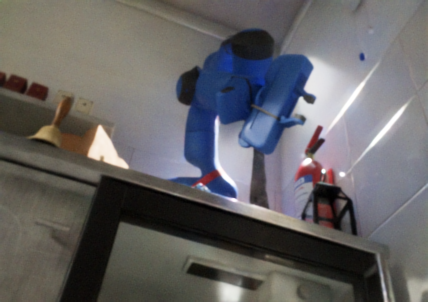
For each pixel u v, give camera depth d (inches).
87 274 27.09
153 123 71.09
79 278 26.77
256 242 32.84
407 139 41.68
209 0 92.50
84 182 33.05
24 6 78.26
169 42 85.98
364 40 57.12
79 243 28.15
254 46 37.57
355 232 39.37
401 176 40.94
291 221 35.25
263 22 94.98
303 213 44.53
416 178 38.71
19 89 57.84
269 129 32.43
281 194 70.82
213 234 32.20
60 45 75.13
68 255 29.07
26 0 79.46
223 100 33.89
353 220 40.23
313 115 67.17
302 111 72.51
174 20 90.50
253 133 33.35
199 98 39.39
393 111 45.47
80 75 72.30
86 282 26.76
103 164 32.58
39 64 70.75
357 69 56.69
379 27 54.01
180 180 55.12
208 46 89.55
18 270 27.41
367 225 44.14
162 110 73.63
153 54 82.03
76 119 56.33
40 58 71.65
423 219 36.30
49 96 67.31
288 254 33.20
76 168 31.94
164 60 82.02
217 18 95.34
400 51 47.53
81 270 27.12
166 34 87.29
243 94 35.09
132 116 70.50
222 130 75.50
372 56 53.62
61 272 28.22
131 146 66.60
